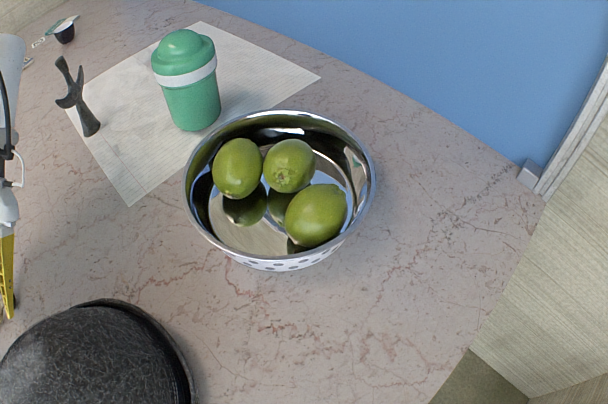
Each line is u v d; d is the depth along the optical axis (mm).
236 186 383
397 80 546
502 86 413
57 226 402
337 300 357
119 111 536
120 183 444
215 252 388
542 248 582
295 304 355
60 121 531
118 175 453
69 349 202
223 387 302
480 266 377
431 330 336
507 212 421
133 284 361
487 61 407
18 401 160
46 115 546
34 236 391
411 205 427
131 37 702
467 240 397
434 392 297
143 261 378
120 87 578
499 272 371
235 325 340
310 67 595
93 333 232
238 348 326
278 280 370
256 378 309
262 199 422
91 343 221
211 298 356
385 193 437
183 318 342
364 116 519
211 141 418
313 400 297
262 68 593
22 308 328
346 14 527
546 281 611
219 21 717
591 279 508
